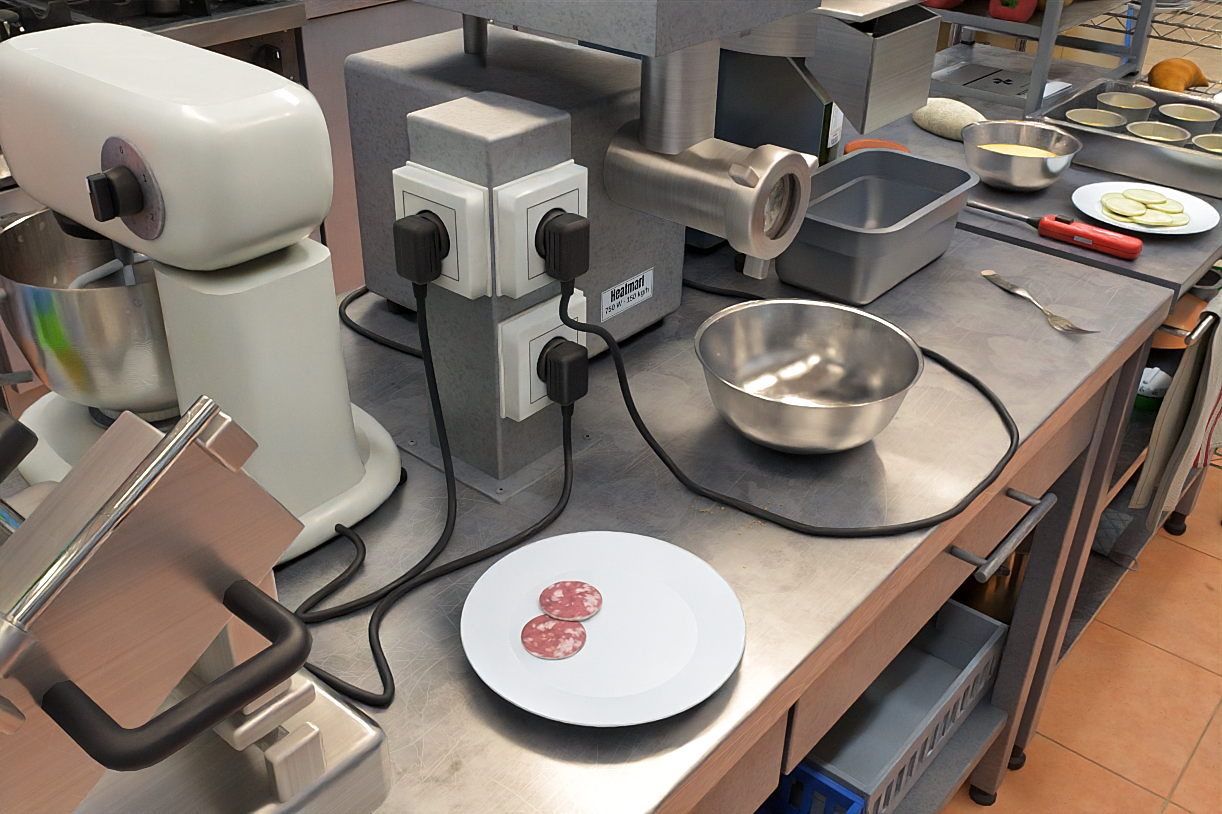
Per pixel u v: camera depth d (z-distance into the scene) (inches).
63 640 18.30
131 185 29.31
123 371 35.25
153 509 18.74
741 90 50.94
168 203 29.18
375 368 45.07
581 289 42.41
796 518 37.20
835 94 48.19
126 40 33.51
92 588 18.37
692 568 34.06
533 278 34.71
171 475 18.78
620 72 42.75
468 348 36.71
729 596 32.93
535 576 33.89
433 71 42.45
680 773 28.25
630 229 43.45
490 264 34.32
